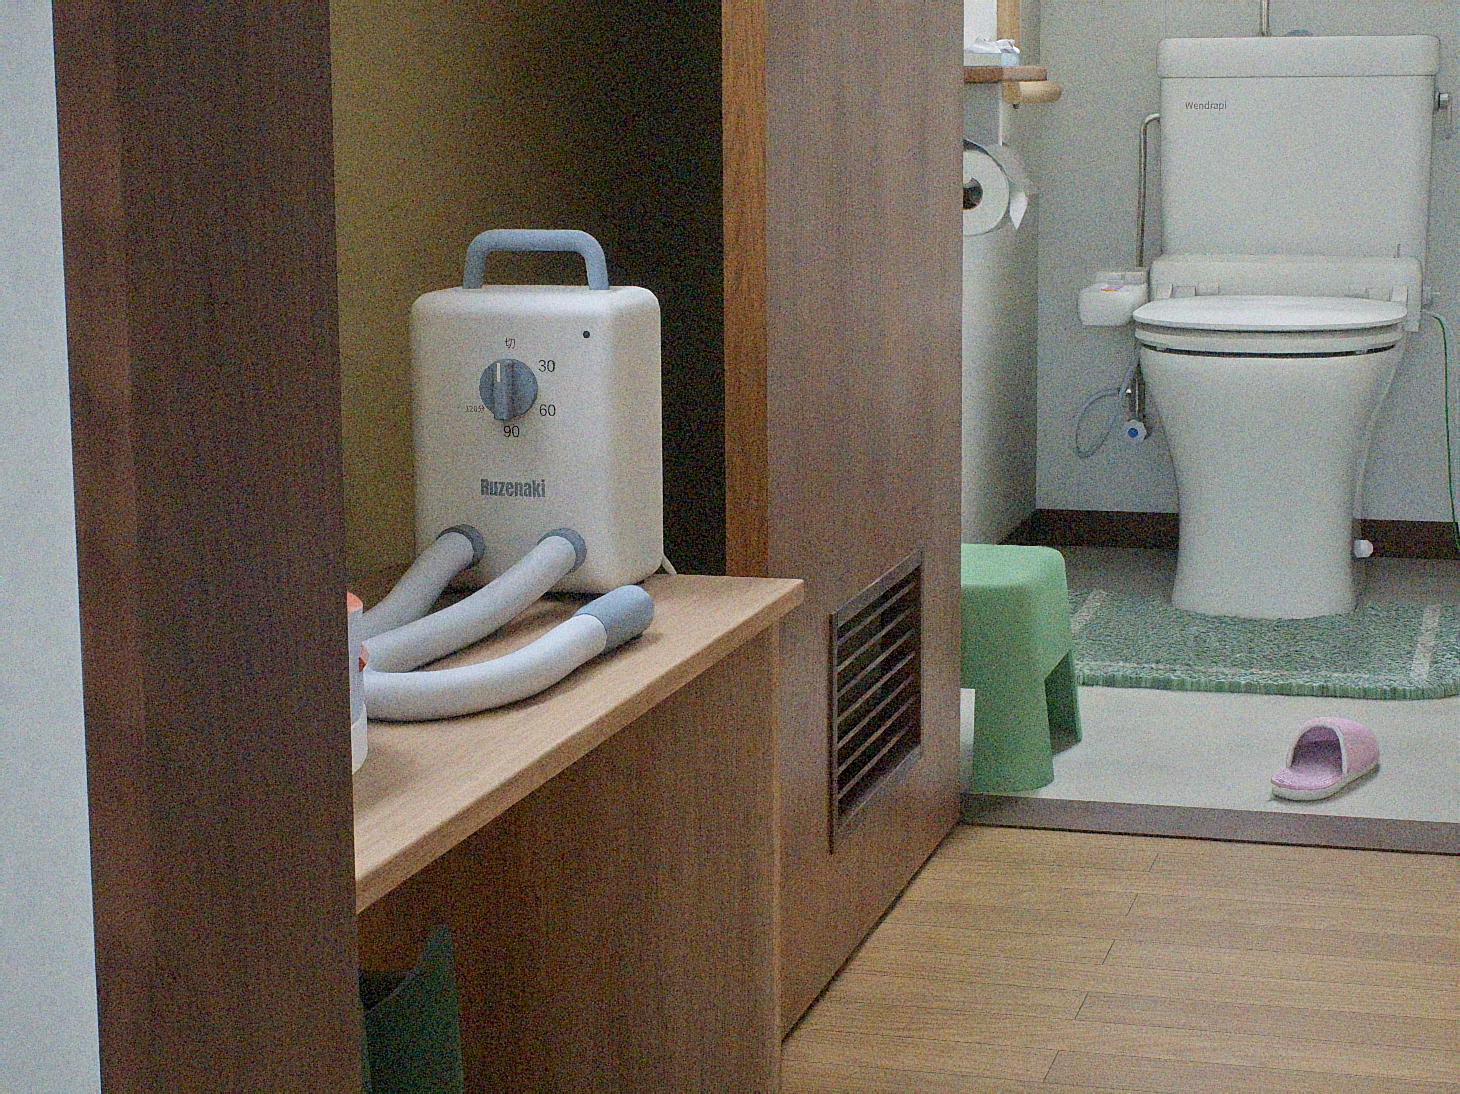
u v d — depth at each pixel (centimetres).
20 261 73.8
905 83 254.1
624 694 156.5
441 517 185.9
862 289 240.8
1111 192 457.6
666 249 265.4
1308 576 396.8
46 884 76.5
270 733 81.5
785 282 216.1
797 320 220.0
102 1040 75.8
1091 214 459.0
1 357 74.3
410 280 205.5
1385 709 343.9
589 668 163.6
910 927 256.4
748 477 213.5
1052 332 463.7
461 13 213.2
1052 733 332.6
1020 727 305.2
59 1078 77.3
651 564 188.9
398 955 202.3
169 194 74.3
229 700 78.8
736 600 185.0
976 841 285.4
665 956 198.2
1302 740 318.9
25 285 73.8
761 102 208.8
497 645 170.6
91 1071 77.0
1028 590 306.2
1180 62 430.5
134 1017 75.4
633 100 254.2
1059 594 322.4
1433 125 429.0
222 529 78.0
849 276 236.1
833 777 235.7
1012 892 267.2
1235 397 384.6
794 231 218.1
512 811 199.7
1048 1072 218.4
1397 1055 221.6
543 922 200.4
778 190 213.1
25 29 72.7
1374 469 453.0
